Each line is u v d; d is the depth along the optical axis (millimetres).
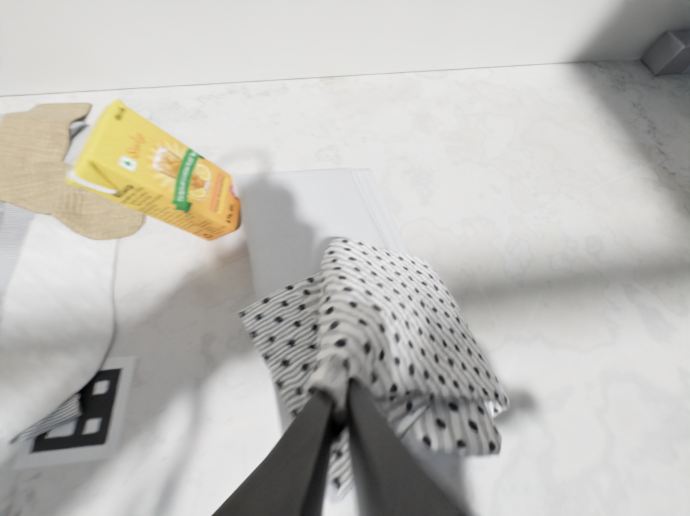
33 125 289
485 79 367
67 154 296
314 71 353
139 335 223
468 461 194
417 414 126
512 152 314
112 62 315
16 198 256
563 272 255
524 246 265
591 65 385
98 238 251
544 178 300
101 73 324
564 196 291
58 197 255
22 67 308
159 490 183
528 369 220
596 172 305
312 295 161
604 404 210
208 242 259
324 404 72
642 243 269
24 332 220
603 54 381
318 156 305
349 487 107
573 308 241
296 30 310
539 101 351
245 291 240
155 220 268
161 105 333
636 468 194
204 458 191
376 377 99
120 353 218
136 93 340
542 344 228
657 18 347
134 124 187
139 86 342
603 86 367
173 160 205
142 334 224
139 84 340
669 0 330
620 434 203
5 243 245
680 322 238
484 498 185
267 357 134
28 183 262
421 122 331
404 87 357
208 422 200
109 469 187
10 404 188
